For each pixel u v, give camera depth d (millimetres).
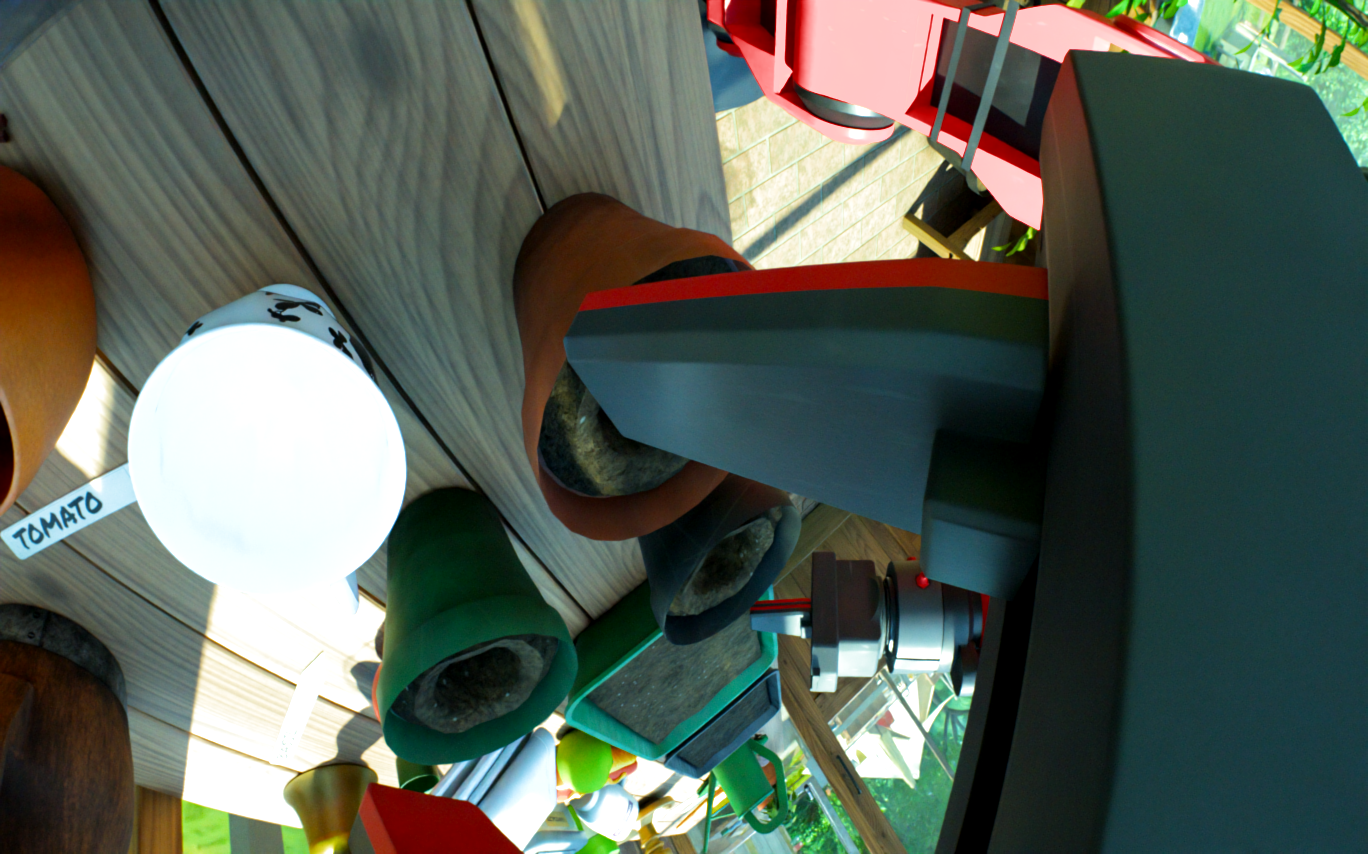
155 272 121
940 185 1762
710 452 68
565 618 409
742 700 753
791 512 315
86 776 115
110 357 120
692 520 273
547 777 446
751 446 61
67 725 114
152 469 105
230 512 146
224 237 135
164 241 119
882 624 395
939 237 1641
